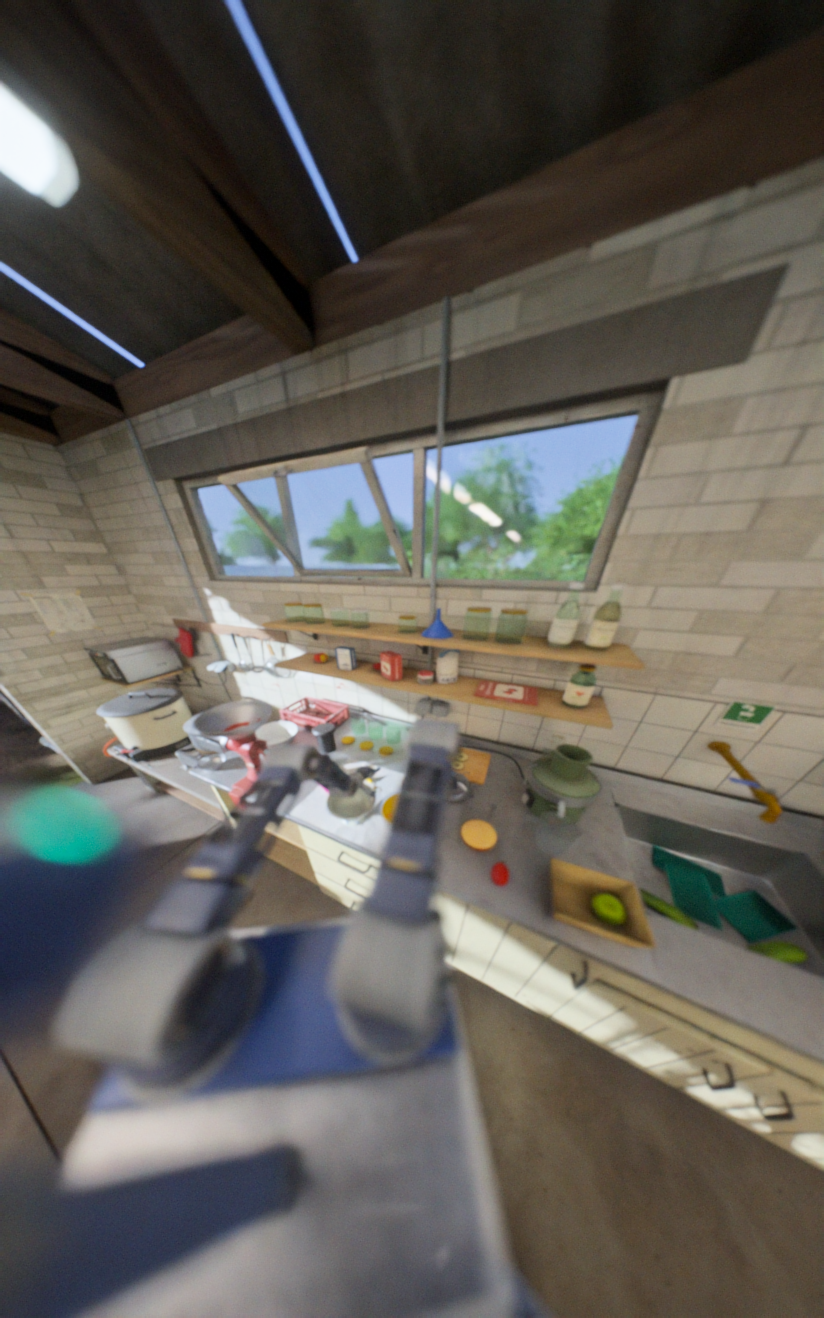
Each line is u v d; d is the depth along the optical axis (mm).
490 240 647
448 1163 306
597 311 634
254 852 444
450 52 522
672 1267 646
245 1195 214
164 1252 142
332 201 707
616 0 456
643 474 726
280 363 938
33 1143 786
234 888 393
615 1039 825
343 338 838
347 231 756
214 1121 329
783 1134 704
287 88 556
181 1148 314
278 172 683
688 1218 695
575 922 634
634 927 648
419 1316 244
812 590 705
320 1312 245
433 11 490
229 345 977
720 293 561
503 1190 726
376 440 951
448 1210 284
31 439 1505
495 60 511
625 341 635
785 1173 747
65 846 76
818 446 603
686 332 598
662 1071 803
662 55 507
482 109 560
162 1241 141
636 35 490
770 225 513
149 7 496
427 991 298
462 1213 282
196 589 1705
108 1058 311
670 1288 628
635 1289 627
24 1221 90
